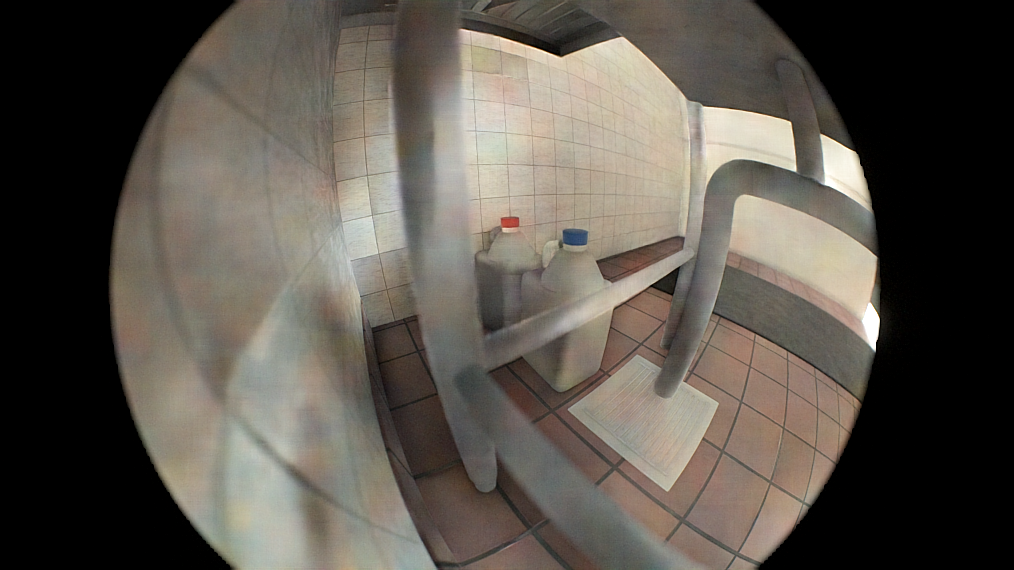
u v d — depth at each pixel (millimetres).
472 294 135
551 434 341
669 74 198
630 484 228
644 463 251
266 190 90
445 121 92
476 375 140
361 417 196
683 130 1301
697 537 97
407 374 488
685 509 153
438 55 76
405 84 81
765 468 118
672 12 65
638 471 244
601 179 963
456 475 280
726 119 907
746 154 891
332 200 390
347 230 545
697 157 307
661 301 705
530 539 181
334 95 387
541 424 362
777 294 597
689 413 305
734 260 1080
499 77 584
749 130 768
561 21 365
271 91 67
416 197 103
